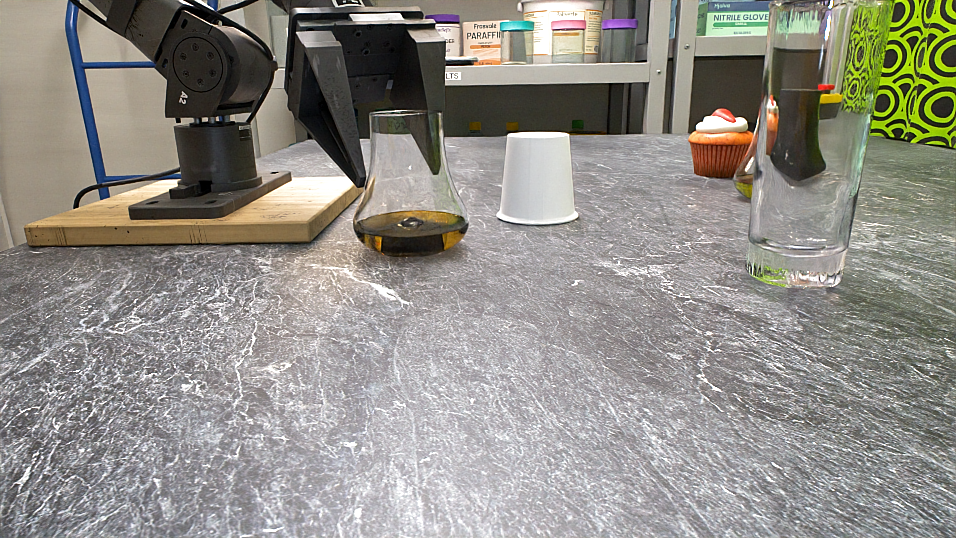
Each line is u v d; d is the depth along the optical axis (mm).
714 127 717
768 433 214
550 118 1777
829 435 212
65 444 214
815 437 211
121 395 247
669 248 441
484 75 1297
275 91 1764
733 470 194
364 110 1777
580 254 430
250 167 557
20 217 1882
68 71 1754
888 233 472
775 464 197
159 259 436
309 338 299
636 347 283
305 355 280
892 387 243
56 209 1874
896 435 211
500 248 449
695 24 1261
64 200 1865
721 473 193
